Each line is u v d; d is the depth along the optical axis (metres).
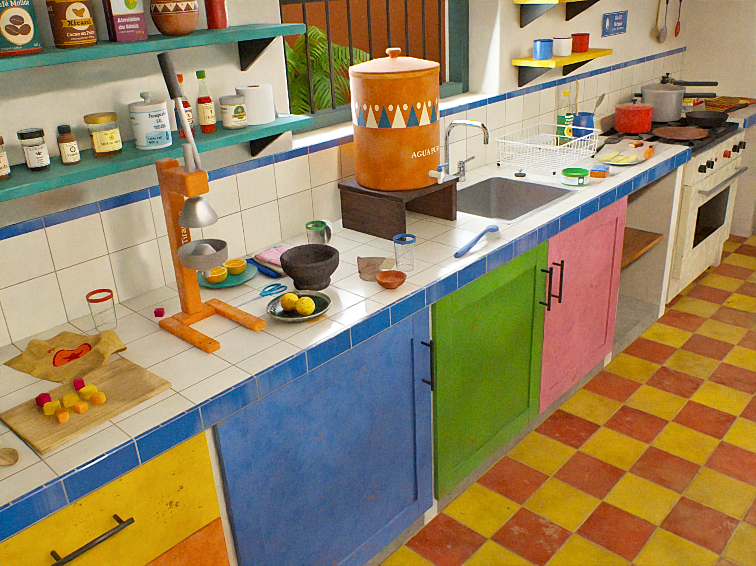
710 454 2.587
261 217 2.248
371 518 2.058
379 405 1.949
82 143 1.766
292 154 2.274
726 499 2.363
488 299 2.246
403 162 2.214
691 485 2.437
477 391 2.341
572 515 2.336
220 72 2.013
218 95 2.027
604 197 2.663
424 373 2.062
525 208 2.897
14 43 1.429
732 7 4.248
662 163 3.022
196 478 1.505
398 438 2.059
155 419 1.412
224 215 2.139
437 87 2.212
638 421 2.798
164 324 1.767
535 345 2.561
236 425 1.555
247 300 1.920
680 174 3.313
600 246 2.795
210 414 1.475
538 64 3.001
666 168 3.071
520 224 2.379
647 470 2.523
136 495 1.398
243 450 1.590
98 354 1.619
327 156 2.397
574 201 2.583
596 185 2.757
